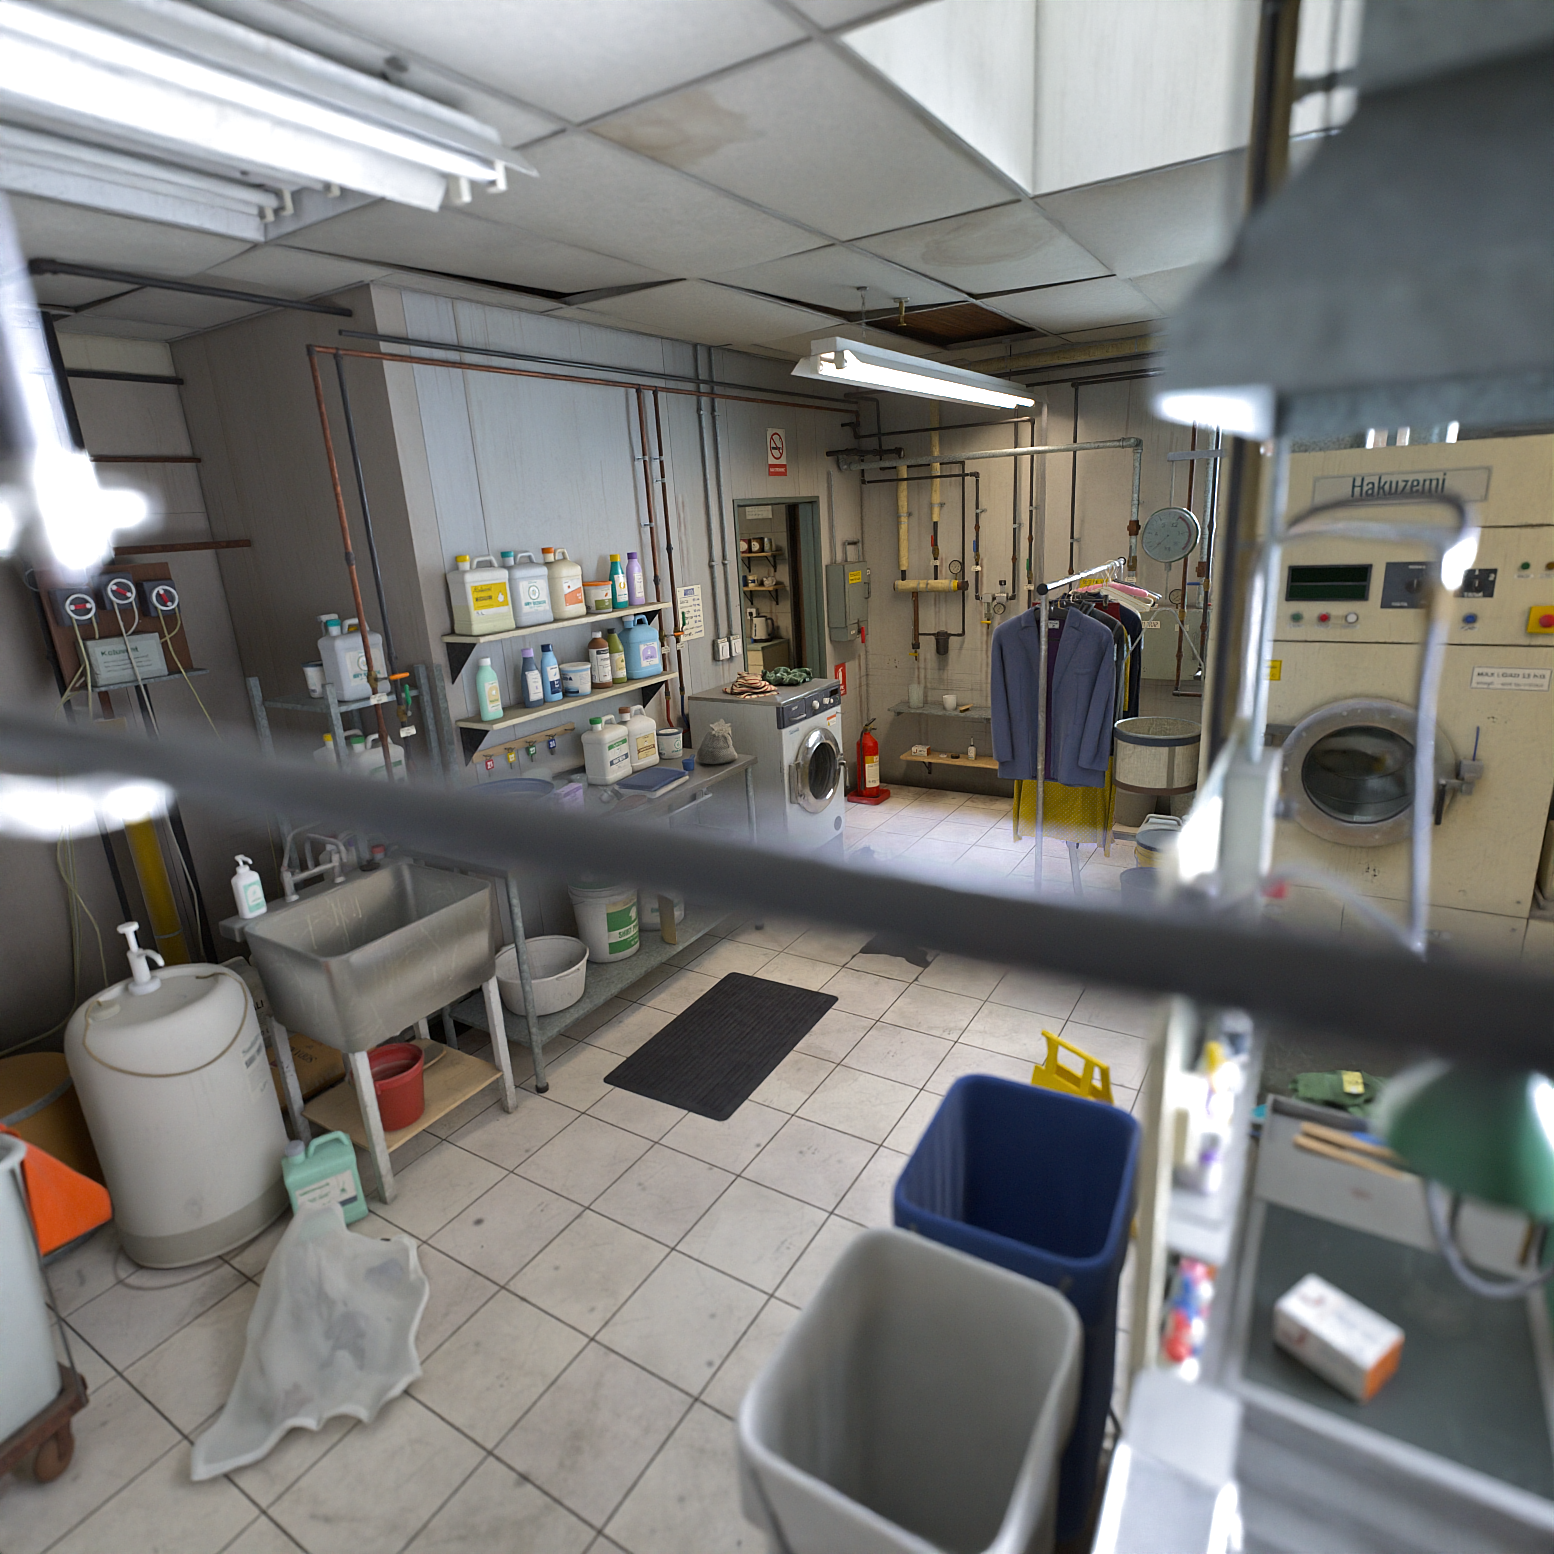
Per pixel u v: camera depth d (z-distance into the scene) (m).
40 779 3.541
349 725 3.815
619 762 3.963
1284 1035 0.175
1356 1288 1.232
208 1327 2.391
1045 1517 1.188
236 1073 2.595
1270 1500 0.983
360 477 3.031
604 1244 2.584
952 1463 1.546
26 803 0.429
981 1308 1.426
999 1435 1.468
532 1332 2.317
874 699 6.527
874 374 3.584
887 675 6.420
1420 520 2.843
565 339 3.800
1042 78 2.500
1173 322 0.523
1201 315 0.515
